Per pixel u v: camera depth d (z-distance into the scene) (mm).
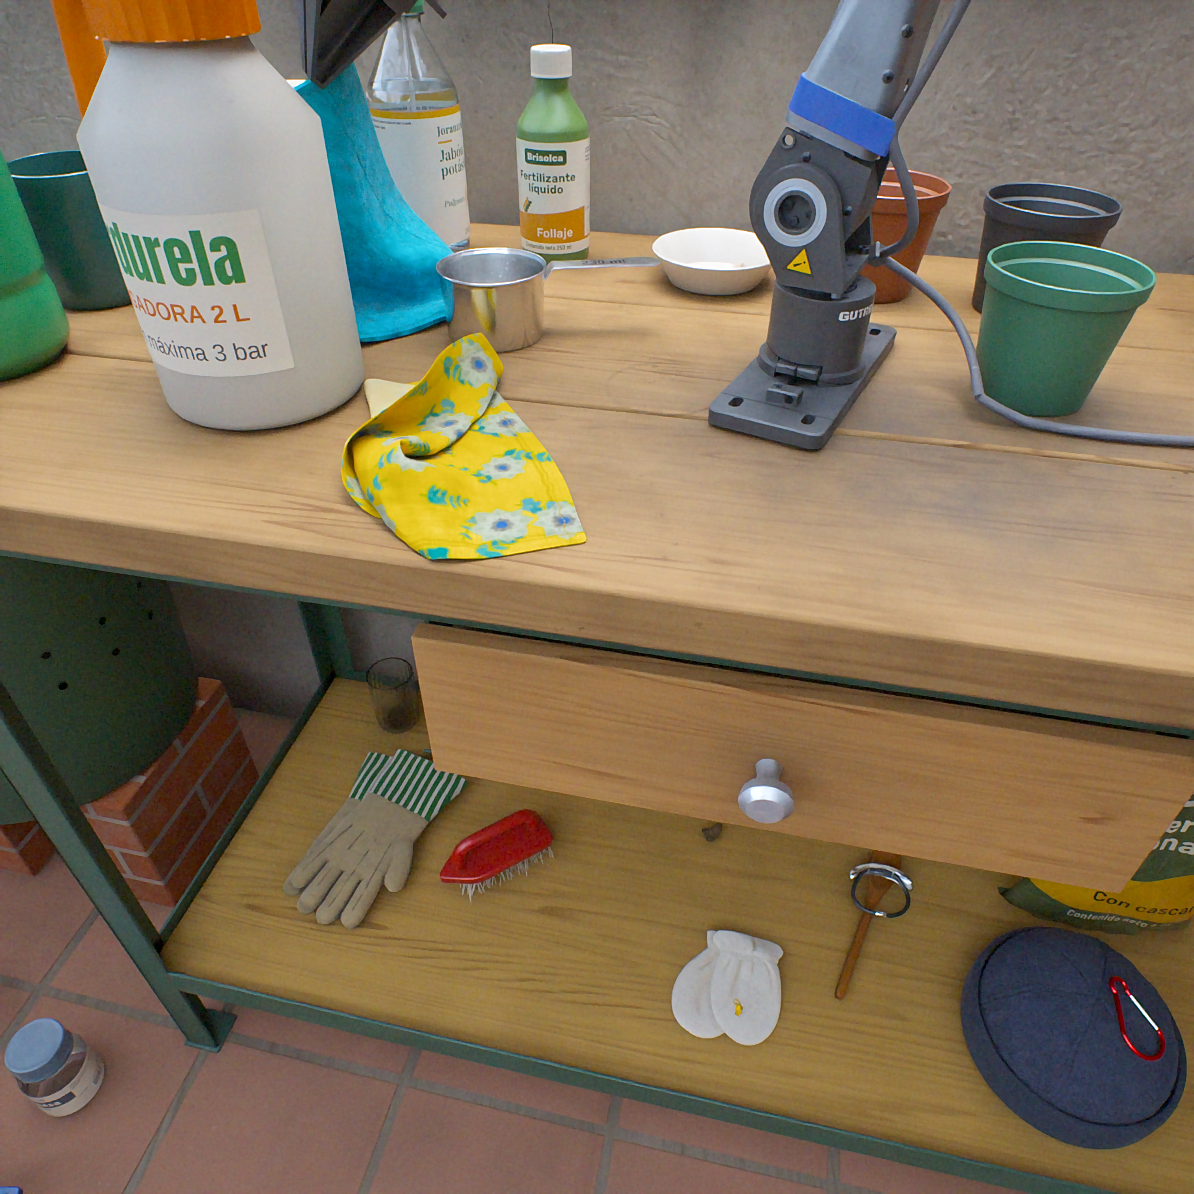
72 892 1249
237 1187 963
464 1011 939
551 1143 999
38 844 1261
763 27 735
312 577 447
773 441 521
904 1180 971
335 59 556
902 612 397
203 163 427
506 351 620
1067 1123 814
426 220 743
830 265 496
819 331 530
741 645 412
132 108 421
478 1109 1027
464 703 526
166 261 455
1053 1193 814
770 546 437
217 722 1258
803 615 395
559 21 765
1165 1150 835
